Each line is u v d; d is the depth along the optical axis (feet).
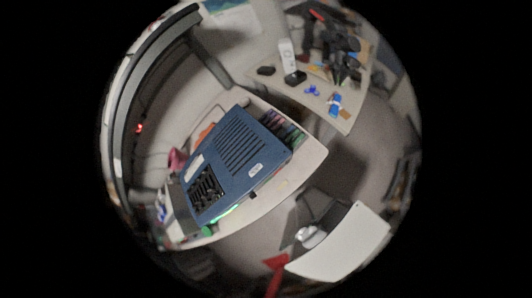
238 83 2.171
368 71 0.904
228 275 1.900
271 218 3.250
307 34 0.929
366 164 2.502
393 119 1.909
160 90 0.987
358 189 2.354
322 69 1.271
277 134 1.187
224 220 1.027
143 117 0.793
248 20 0.930
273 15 0.949
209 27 0.722
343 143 3.240
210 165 0.976
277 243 2.685
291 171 1.004
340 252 0.382
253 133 0.919
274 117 1.254
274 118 1.207
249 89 2.518
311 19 0.524
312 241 0.626
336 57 0.616
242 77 2.109
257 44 1.579
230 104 1.714
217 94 2.021
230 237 3.324
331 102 1.047
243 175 0.815
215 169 0.935
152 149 1.435
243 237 3.187
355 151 2.910
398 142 1.512
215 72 1.467
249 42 1.447
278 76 1.578
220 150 0.990
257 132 0.910
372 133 2.671
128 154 0.767
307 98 1.226
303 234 0.760
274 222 3.145
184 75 1.190
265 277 1.643
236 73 1.929
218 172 0.911
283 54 1.148
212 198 0.825
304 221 0.996
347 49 0.402
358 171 2.606
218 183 0.860
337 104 0.979
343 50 0.484
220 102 1.868
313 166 0.940
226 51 1.369
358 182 2.457
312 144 1.018
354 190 2.430
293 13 0.934
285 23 1.151
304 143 1.054
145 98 0.786
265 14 0.882
